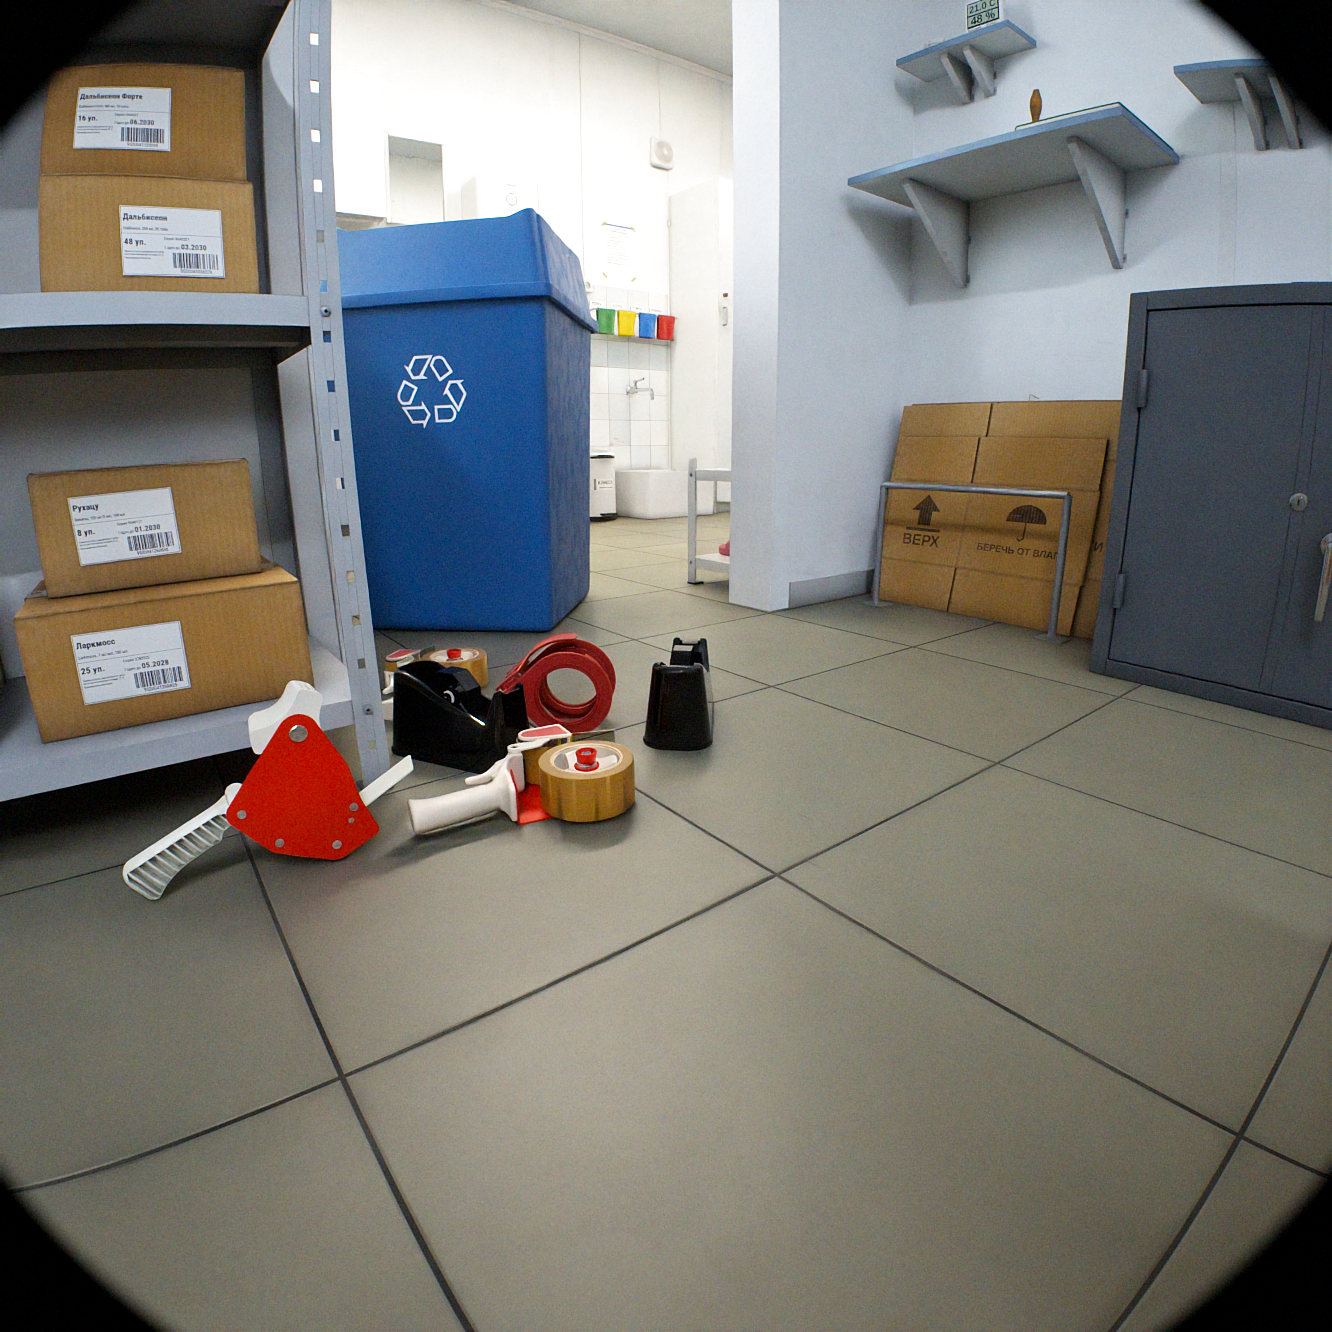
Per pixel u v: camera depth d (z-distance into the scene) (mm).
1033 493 1466
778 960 570
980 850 720
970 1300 311
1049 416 1561
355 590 793
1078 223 1487
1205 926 582
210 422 1000
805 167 1556
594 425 4322
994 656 1387
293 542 1092
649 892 661
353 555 784
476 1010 518
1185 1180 358
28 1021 472
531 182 3492
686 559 2626
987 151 1347
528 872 694
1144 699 1139
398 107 3266
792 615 1739
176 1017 495
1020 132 1263
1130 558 1194
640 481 4077
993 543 1661
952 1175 382
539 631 1593
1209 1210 336
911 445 1829
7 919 588
